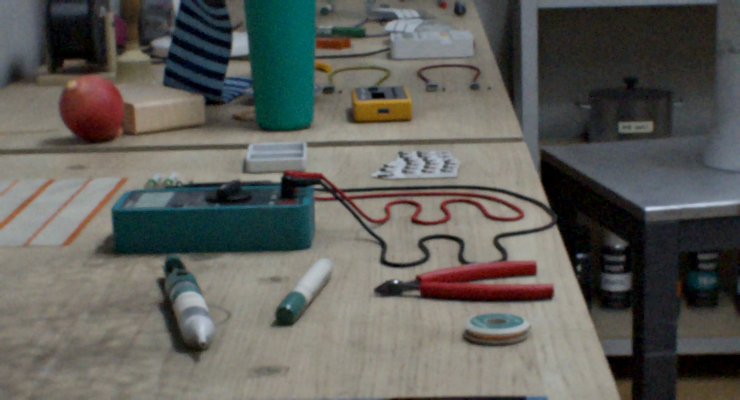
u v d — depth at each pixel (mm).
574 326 1031
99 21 2217
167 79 2011
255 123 1850
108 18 2225
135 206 1262
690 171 1905
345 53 2470
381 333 1029
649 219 1722
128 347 1015
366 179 1514
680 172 1901
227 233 1248
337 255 1231
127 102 1796
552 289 1090
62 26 2197
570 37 3451
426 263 1199
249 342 1018
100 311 1098
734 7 1871
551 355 974
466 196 1425
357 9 3158
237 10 3212
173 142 1742
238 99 2036
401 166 1563
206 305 1105
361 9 3155
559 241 1254
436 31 2674
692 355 3500
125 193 1309
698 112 3480
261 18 1754
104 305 1113
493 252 1226
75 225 1355
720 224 1742
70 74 2232
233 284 1157
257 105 1793
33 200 1459
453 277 1138
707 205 1732
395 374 947
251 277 1175
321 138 1739
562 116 3490
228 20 1946
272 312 1083
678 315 3357
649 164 1954
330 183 1298
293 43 1760
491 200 1407
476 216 1348
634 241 1758
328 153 1651
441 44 2369
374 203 1410
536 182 1477
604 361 959
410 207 1390
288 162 1556
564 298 1095
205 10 1950
